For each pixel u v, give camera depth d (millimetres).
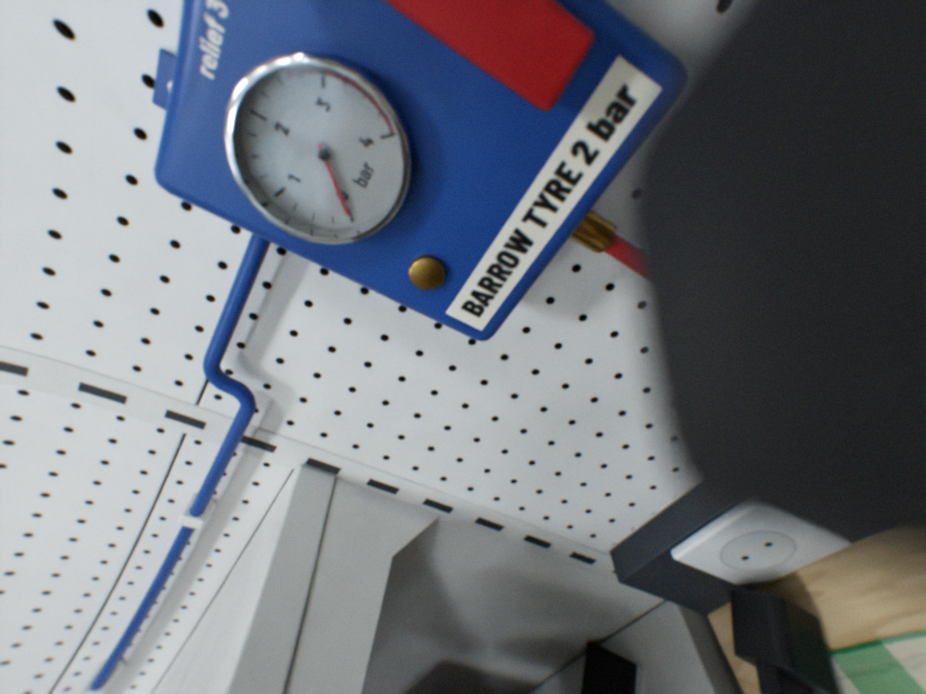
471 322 242
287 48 177
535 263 225
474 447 383
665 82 184
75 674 549
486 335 248
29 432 364
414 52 177
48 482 394
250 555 407
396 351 329
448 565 474
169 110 190
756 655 384
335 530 367
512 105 187
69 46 234
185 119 189
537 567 478
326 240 204
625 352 332
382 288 231
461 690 626
